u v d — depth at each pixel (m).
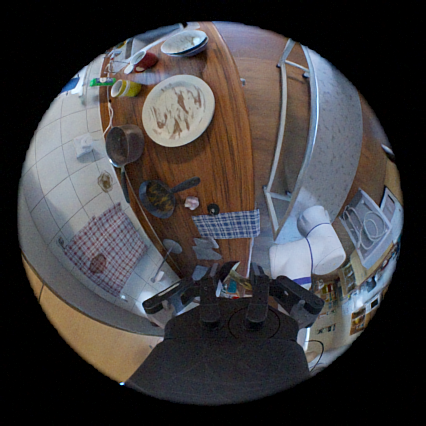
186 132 0.316
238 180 0.401
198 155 0.383
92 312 0.122
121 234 0.450
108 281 0.342
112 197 0.458
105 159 0.387
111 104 0.289
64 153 0.166
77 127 0.177
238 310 0.062
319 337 0.887
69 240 0.232
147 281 0.652
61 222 0.200
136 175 0.504
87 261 0.267
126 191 0.431
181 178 0.456
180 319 0.055
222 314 0.060
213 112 0.265
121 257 0.440
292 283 0.076
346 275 1.373
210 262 0.780
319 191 0.394
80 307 0.090
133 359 0.110
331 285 1.915
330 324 1.007
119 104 0.277
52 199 0.152
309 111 0.587
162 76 0.201
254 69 0.483
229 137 0.321
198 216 0.548
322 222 0.371
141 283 0.600
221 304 0.070
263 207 1.424
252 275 0.119
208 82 0.214
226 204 0.474
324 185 0.369
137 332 0.210
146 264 0.667
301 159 0.940
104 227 0.374
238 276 0.129
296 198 0.459
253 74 0.533
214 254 0.698
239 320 0.052
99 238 0.342
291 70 0.322
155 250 0.761
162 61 0.146
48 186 0.124
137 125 0.346
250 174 0.376
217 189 0.445
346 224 0.888
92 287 0.288
